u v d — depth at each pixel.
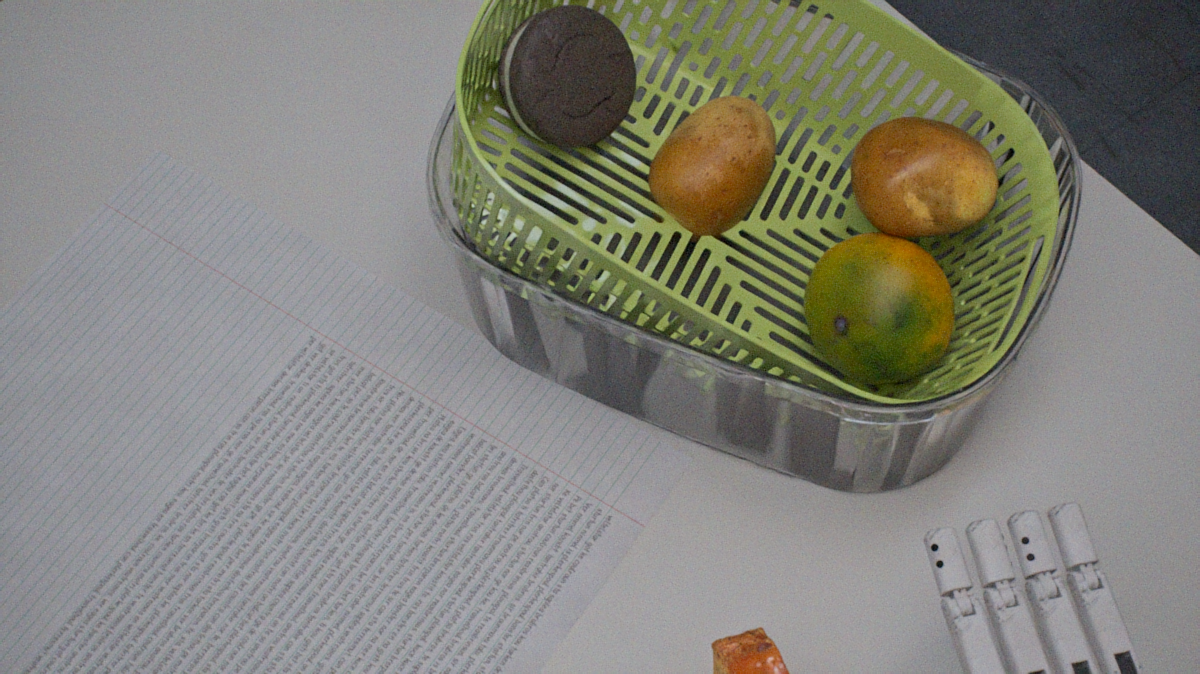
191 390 0.948
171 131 1.039
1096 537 0.895
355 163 1.024
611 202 0.933
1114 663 0.744
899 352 0.875
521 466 0.921
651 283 0.801
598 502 0.910
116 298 0.979
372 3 1.087
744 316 0.929
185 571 0.894
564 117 0.904
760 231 0.952
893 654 0.865
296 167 1.024
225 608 0.883
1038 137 0.895
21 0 1.095
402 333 0.964
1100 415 0.931
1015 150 0.910
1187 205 1.976
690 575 0.889
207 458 0.927
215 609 0.883
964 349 0.887
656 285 0.801
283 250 0.994
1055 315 0.963
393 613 0.880
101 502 0.915
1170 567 0.885
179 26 1.081
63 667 0.868
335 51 1.068
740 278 0.937
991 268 0.916
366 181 1.017
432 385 0.947
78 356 0.960
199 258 0.992
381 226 1.001
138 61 1.067
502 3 0.862
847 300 0.879
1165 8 2.125
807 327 0.938
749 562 0.892
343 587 0.888
